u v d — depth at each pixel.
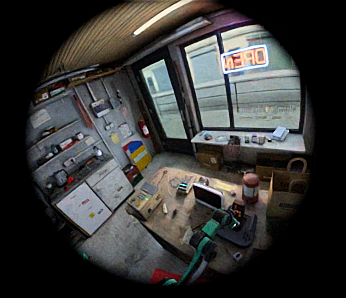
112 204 2.107
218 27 1.352
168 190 1.043
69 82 1.704
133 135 2.912
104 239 1.757
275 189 0.673
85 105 2.112
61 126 1.857
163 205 0.907
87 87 2.100
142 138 3.117
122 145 2.718
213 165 2.273
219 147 2.288
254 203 0.729
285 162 1.682
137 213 0.907
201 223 0.739
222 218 0.371
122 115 2.675
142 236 1.672
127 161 2.846
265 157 1.871
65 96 1.857
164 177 1.196
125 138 2.769
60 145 1.737
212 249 0.286
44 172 1.689
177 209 0.873
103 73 2.045
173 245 0.675
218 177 2.169
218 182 0.958
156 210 0.916
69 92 1.736
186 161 2.813
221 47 1.543
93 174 1.850
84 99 2.089
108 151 2.501
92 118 2.224
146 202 0.855
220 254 0.564
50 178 1.758
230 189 0.873
